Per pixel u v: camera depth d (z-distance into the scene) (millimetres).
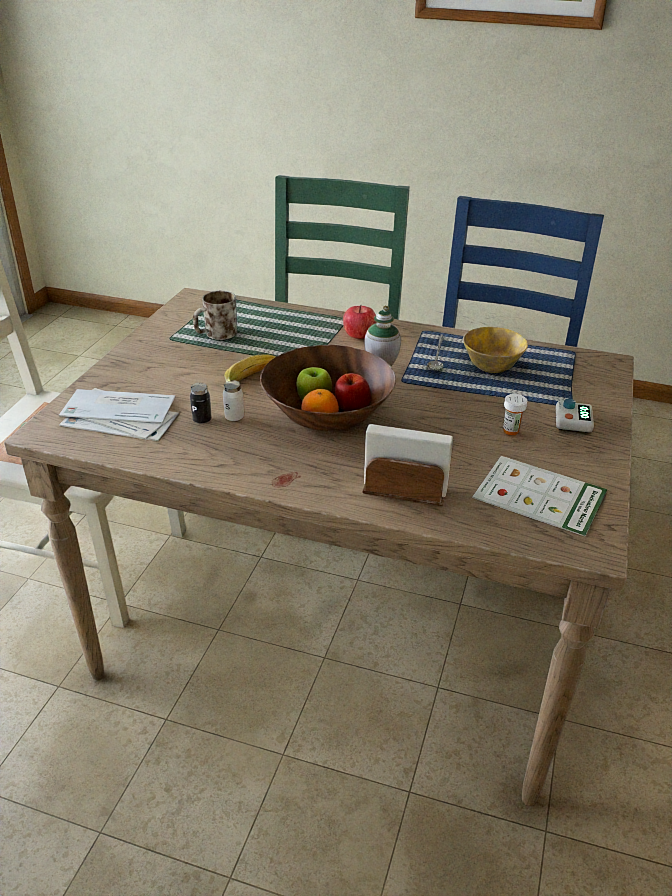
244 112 3061
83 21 3054
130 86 3143
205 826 1713
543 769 1667
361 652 2115
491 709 1971
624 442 1612
